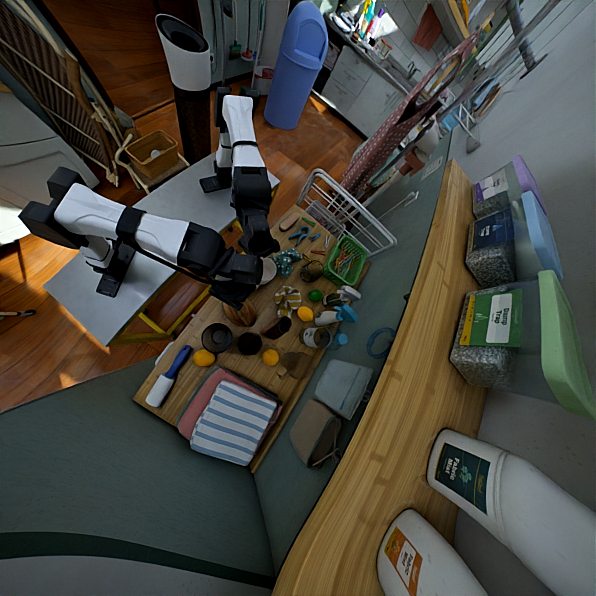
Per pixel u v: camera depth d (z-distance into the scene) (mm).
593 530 88
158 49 1613
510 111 620
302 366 745
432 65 1725
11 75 834
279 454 539
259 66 1818
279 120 1916
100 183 1203
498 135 591
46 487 213
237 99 316
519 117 543
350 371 503
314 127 2252
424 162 511
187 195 668
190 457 460
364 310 706
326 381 529
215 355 635
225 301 463
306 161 2056
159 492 296
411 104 666
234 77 1859
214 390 531
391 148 646
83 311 472
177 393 565
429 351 192
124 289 535
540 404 173
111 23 1468
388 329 464
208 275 309
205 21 1224
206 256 293
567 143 336
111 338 494
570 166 300
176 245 268
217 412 512
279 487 435
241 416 534
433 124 411
